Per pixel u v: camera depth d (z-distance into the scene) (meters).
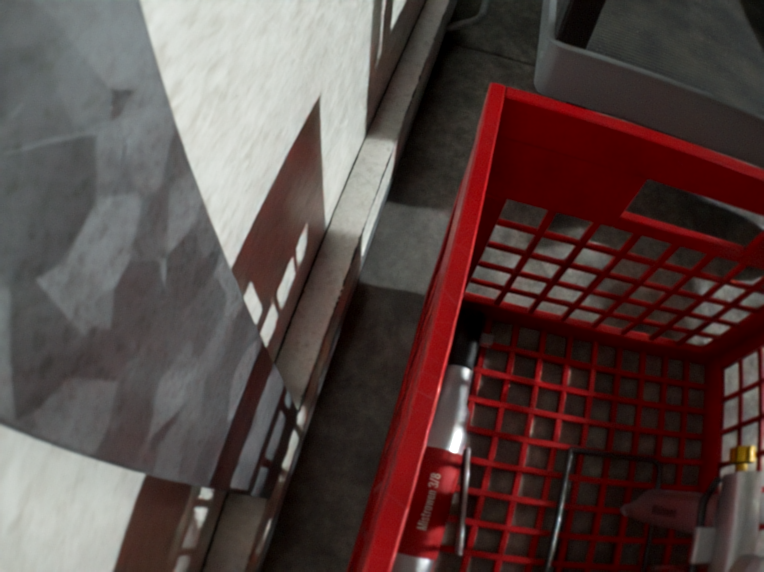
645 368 0.474
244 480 0.218
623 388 0.460
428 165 0.599
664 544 0.361
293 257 0.346
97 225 0.078
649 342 0.461
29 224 0.060
